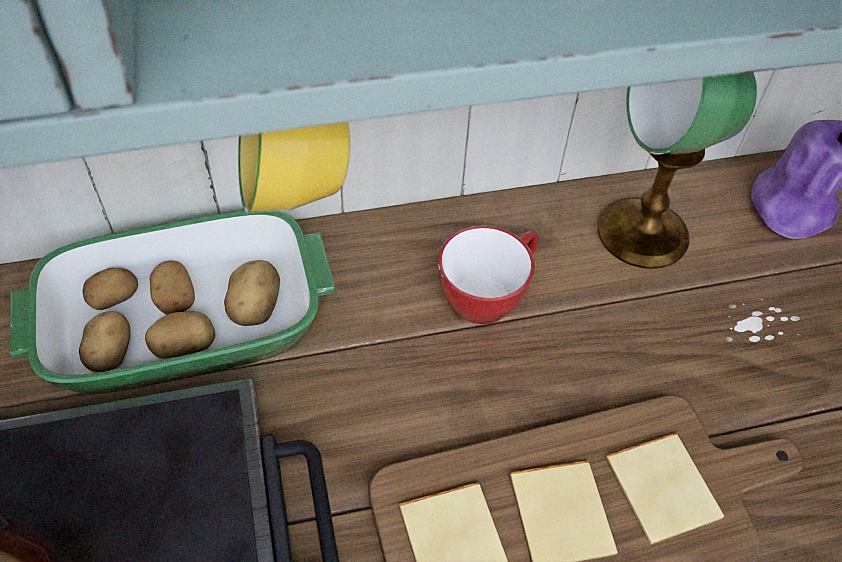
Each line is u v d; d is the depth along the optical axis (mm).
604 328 758
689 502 631
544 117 793
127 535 586
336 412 696
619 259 810
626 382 722
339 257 802
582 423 678
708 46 391
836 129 776
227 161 746
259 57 370
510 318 764
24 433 634
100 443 631
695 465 657
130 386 689
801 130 791
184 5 394
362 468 664
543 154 835
